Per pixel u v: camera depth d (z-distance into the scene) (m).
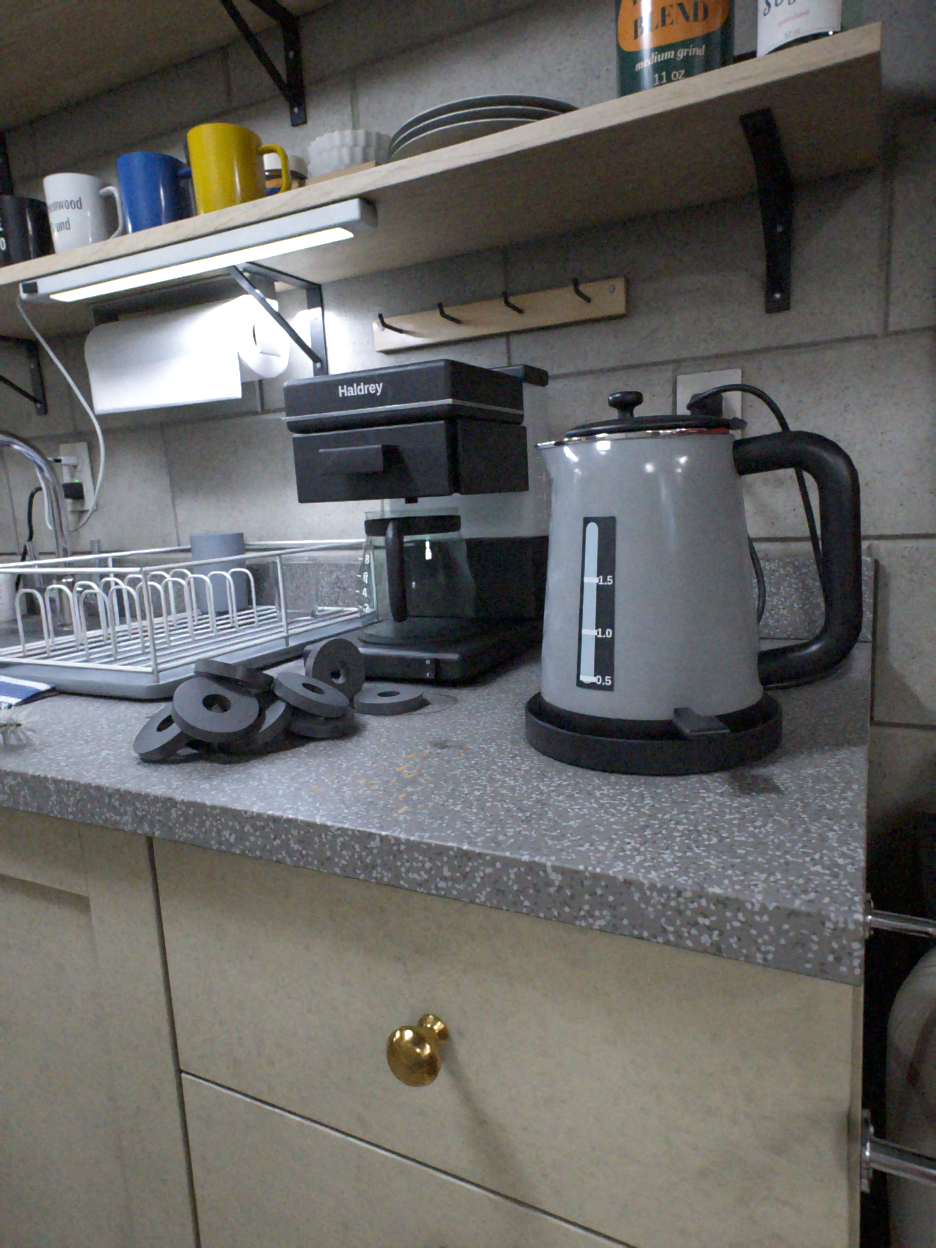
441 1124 0.477
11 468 1.440
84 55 1.090
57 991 0.650
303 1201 0.546
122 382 1.098
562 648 0.529
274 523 1.192
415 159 0.736
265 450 1.175
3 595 1.351
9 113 1.237
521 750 0.552
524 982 0.432
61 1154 0.689
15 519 1.461
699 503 0.488
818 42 0.582
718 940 0.354
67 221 0.978
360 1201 0.520
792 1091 0.375
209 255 0.866
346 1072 0.506
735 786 0.468
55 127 1.246
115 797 0.527
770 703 0.563
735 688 0.504
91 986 0.628
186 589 0.867
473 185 0.762
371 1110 0.502
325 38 1.015
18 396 1.397
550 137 0.678
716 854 0.385
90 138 1.218
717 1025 0.386
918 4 0.743
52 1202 0.709
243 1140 0.564
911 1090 0.444
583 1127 0.431
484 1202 0.473
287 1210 0.555
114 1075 0.621
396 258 0.981
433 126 0.741
